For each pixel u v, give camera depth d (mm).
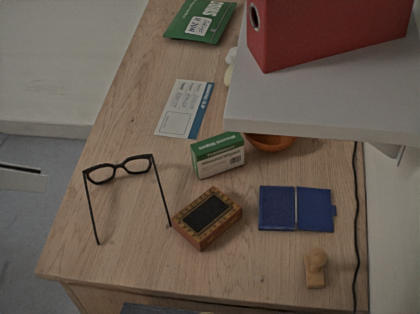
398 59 597
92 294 943
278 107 550
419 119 528
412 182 629
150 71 1241
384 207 789
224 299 839
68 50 1737
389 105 544
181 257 893
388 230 743
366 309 806
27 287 1655
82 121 2024
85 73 1813
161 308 798
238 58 610
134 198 985
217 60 1256
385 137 528
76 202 985
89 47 1713
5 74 1876
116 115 1143
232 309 893
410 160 649
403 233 649
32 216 1853
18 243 1776
